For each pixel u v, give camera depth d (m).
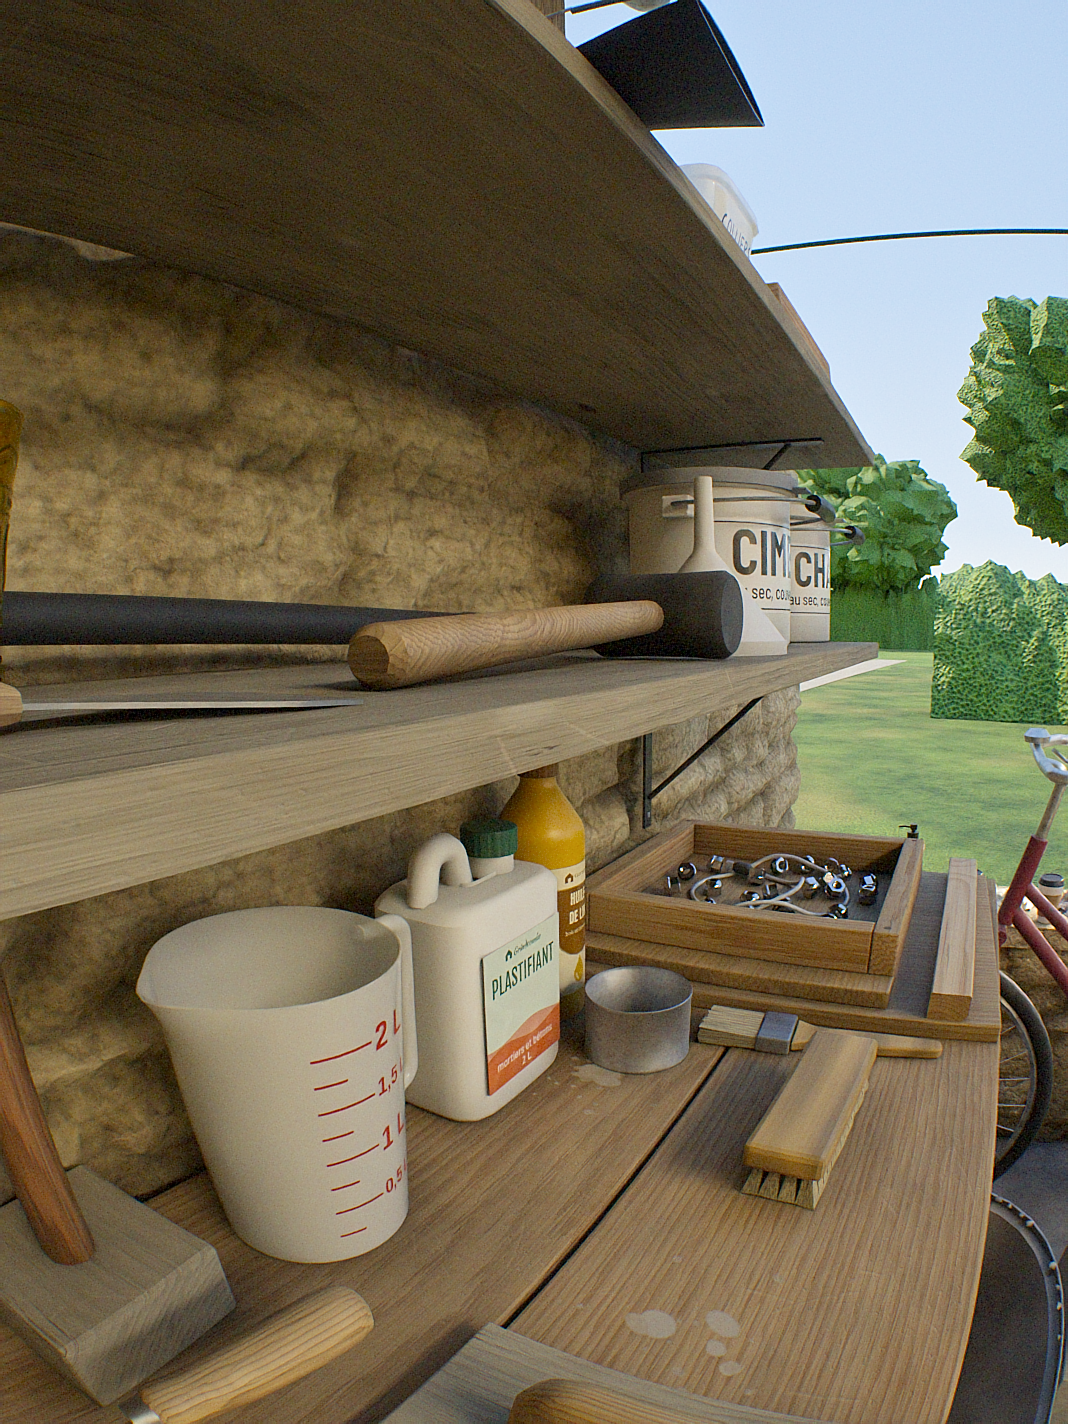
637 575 0.533
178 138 0.267
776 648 0.609
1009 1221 0.667
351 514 0.596
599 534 0.980
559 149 0.316
